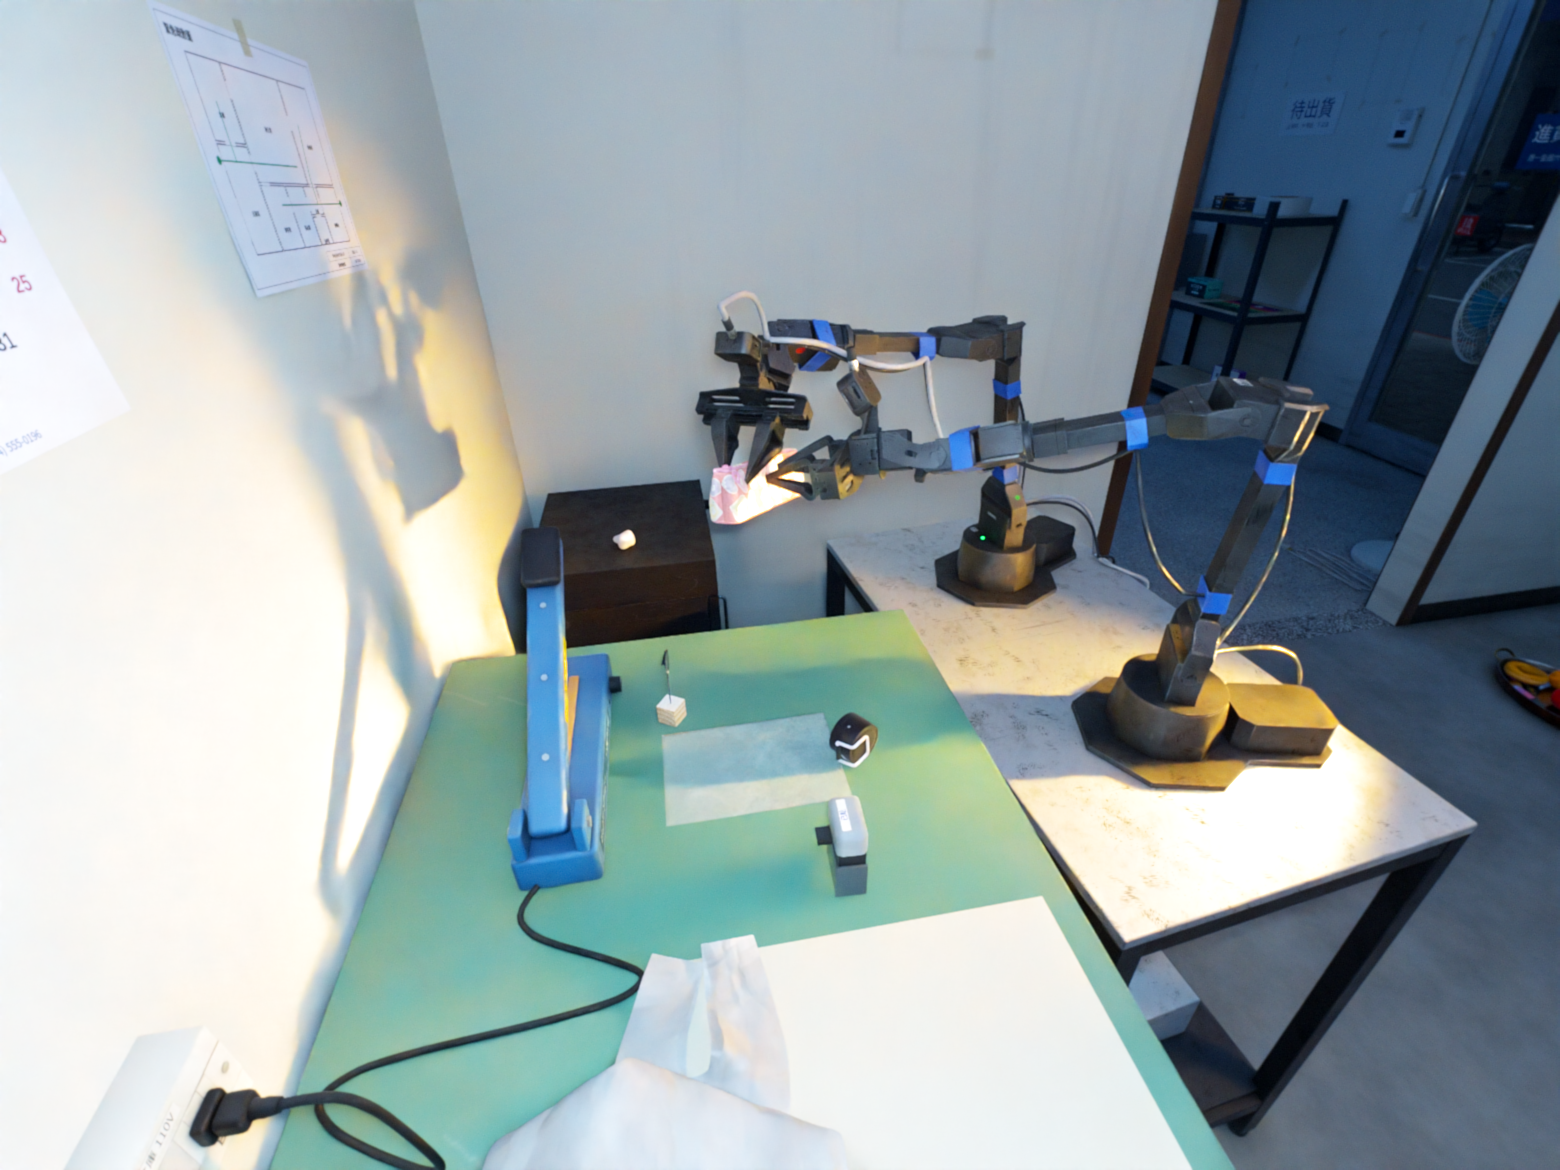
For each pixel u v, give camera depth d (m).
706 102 1.343
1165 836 0.785
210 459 0.536
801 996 0.581
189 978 0.454
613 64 1.288
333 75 0.836
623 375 1.575
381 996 0.591
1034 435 0.762
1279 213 3.798
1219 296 4.475
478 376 1.359
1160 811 0.815
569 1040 0.558
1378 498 3.340
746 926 0.638
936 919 0.637
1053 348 1.717
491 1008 0.580
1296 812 0.807
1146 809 0.818
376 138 0.956
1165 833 0.788
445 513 1.075
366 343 0.851
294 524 0.646
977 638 1.116
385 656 0.807
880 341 0.973
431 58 1.239
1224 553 0.781
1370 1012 1.360
